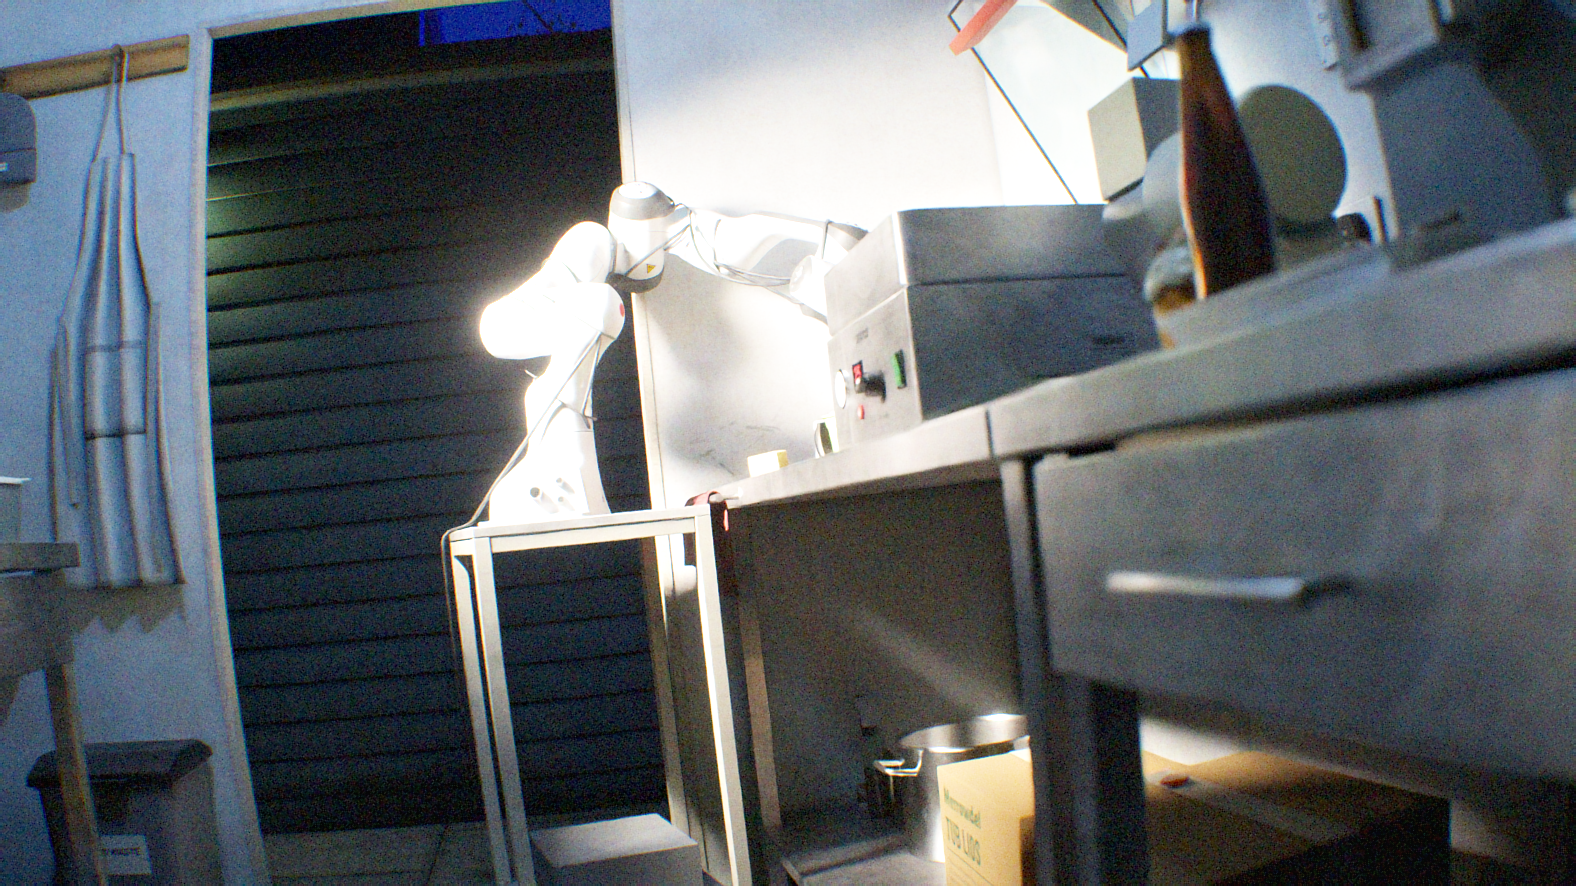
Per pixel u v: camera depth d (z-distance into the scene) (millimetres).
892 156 2515
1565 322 326
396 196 3608
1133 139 1175
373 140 3602
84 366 2110
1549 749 343
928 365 1382
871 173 2503
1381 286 424
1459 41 534
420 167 3628
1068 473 741
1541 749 347
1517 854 1147
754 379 2423
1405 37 557
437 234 3626
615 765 3620
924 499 2474
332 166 3571
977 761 1777
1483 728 379
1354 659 462
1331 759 1541
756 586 2394
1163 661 635
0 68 2118
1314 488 486
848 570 2433
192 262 2207
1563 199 563
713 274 2422
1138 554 657
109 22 2193
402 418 3569
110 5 2195
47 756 1855
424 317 3602
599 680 3631
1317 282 498
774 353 2435
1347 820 1039
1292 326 488
